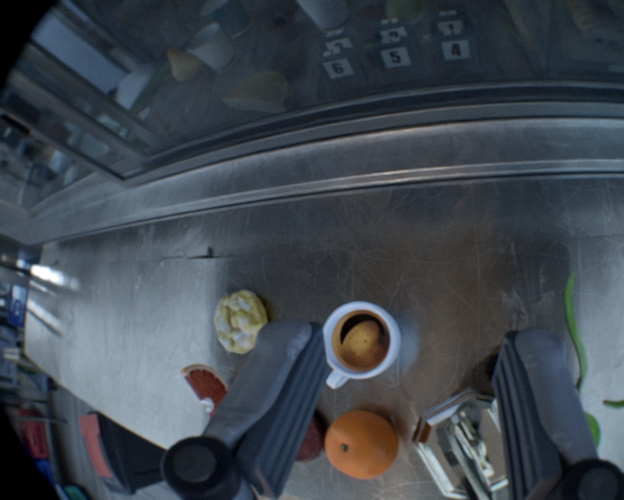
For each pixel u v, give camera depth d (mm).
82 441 1752
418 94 284
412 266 354
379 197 418
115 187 485
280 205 463
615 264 280
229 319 387
